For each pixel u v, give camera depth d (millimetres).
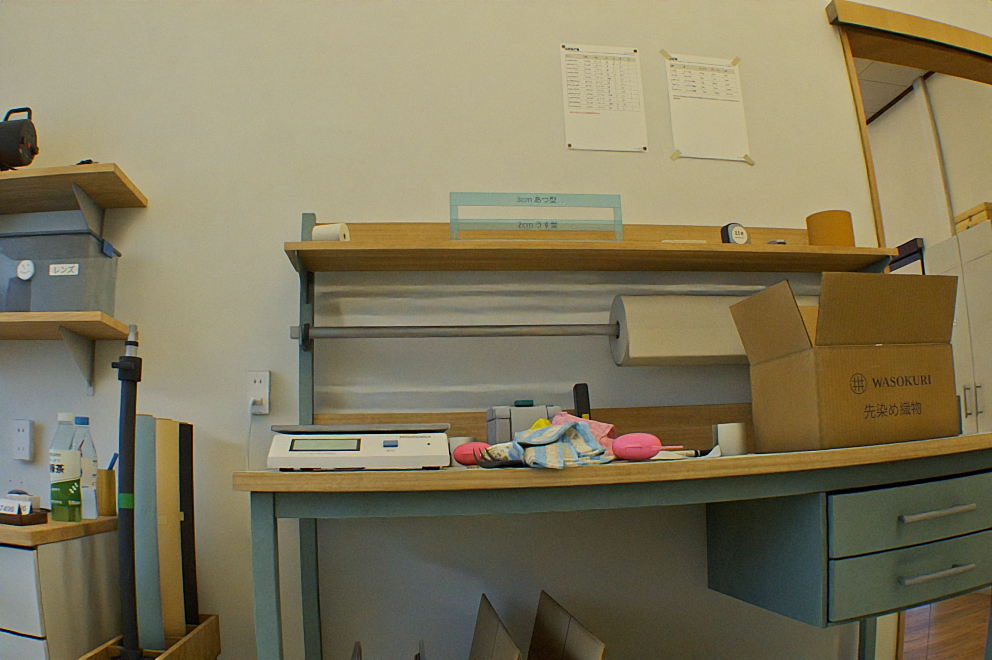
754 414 1474
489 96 1919
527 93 1932
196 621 1524
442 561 1705
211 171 1803
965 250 3547
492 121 1907
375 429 1212
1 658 1033
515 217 1869
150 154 1792
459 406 1773
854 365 1266
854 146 2026
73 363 1681
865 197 2001
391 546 1698
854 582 1168
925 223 4603
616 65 1975
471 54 1935
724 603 1758
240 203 1797
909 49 2153
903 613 1791
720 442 1479
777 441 1379
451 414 1726
